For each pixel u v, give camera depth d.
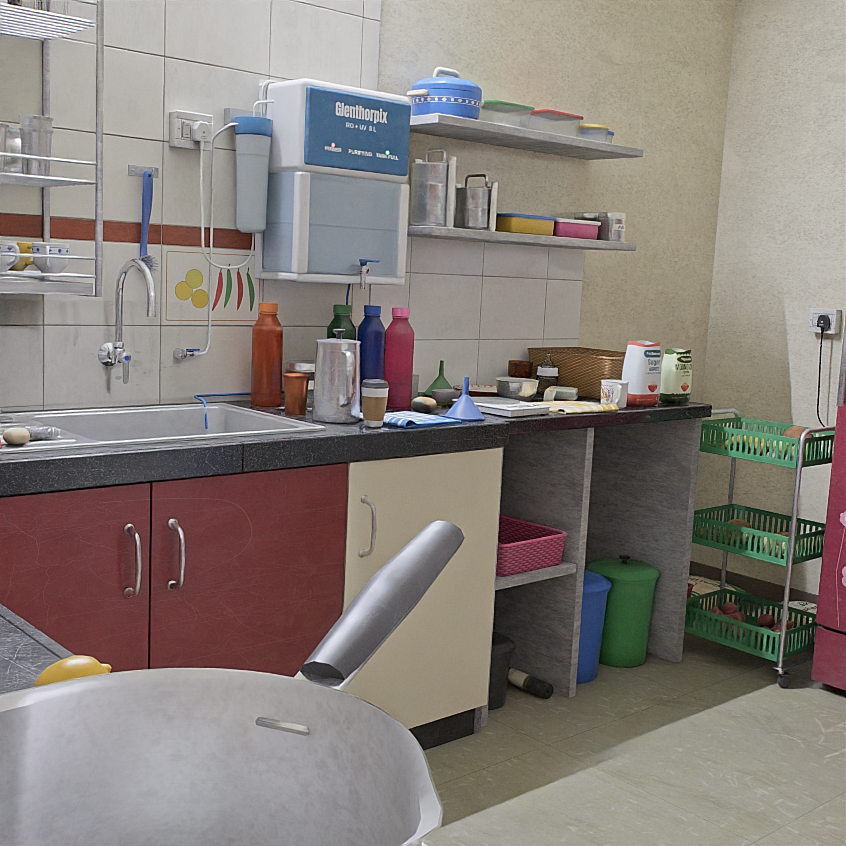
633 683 3.331
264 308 2.819
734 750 2.887
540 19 3.481
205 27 2.716
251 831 0.418
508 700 3.150
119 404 2.704
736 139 4.175
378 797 0.381
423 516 2.649
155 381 2.760
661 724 3.033
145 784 0.413
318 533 2.444
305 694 0.405
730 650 3.674
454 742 2.852
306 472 2.399
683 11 3.945
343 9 2.977
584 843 2.375
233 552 2.302
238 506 2.295
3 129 2.199
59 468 2.004
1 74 2.411
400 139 2.904
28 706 0.384
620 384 3.158
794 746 2.930
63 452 2.053
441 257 3.333
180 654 2.251
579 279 3.763
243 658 2.357
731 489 3.747
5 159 2.224
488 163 3.419
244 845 0.420
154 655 2.211
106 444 2.139
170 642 2.232
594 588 3.256
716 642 3.749
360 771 0.390
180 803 0.417
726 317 4.252
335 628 0.461
